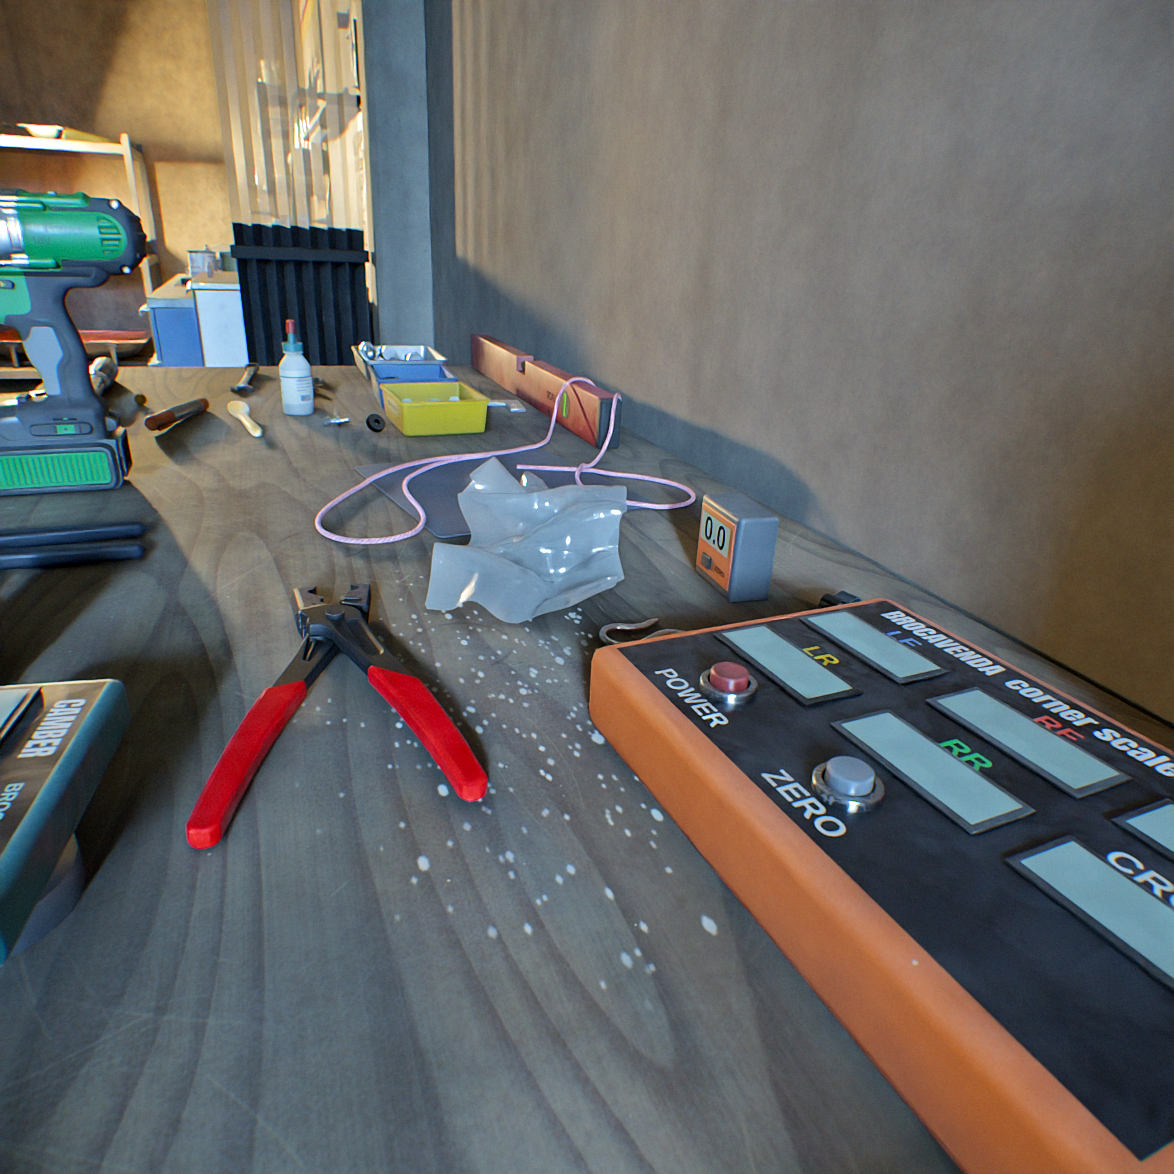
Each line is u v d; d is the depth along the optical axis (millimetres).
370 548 592
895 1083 217
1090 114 436
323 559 568
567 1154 207
